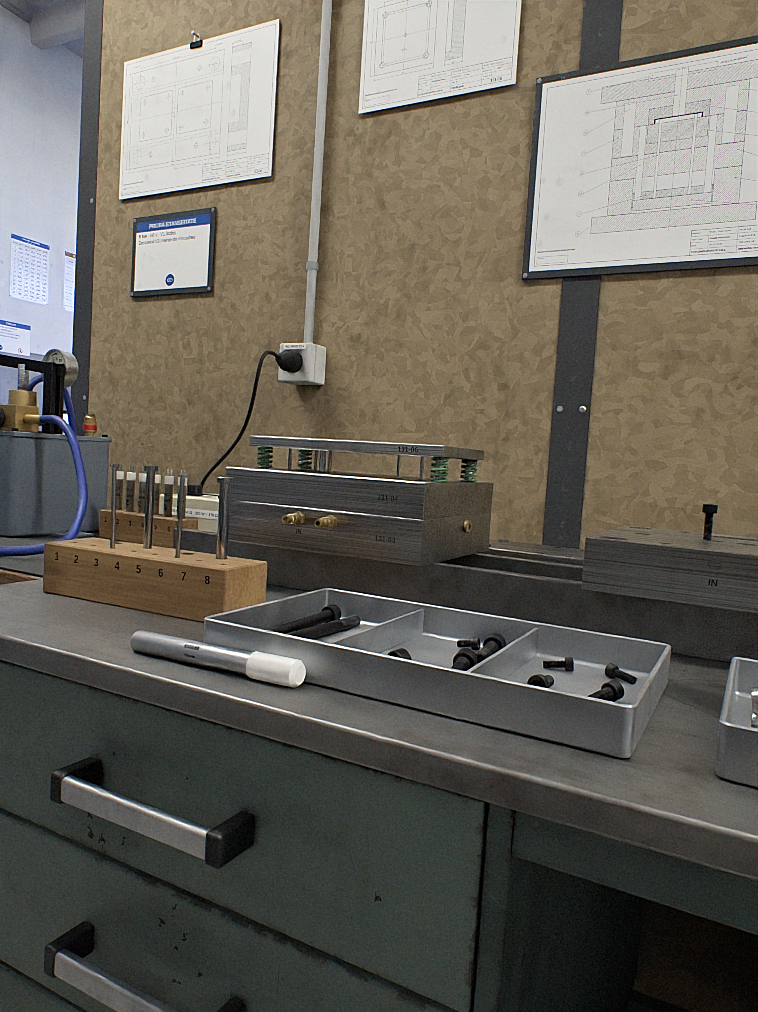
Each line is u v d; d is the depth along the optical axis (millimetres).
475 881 407
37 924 588
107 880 548
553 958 522
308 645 480
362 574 772
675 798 346
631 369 1119
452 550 772
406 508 707
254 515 795
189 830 460
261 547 834
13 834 599
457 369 1255
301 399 1409
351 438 1358
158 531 1071
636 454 1119
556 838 384
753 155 1028
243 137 1452
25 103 3464
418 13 1267
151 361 1593
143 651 525
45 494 1112
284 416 1429
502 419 1219
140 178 1587
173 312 1559
